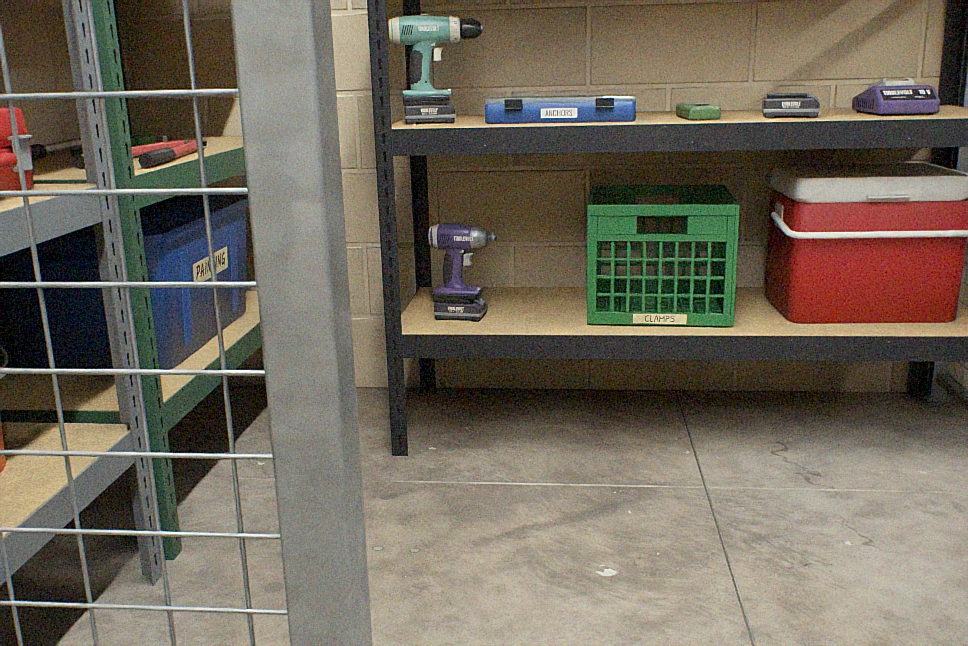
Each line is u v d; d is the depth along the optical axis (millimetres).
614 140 1937
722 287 2285
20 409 1695
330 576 515
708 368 2530
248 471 2117
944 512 1847
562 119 2009
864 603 1551
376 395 2579
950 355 1992
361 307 2578
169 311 1856
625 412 2409
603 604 1567
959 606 1536
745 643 1454
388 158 1990
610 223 2056
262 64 442
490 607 1567
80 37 1409
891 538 1754
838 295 2072
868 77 2288
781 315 2169
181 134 2493
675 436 2249
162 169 1699
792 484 1984
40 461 1465
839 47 2275
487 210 2470
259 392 2626
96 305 1825
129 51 2447
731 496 1937
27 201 494
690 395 2517
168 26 2418
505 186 2448
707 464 2091
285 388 486
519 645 1463
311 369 482
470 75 2378
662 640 1467
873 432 2242
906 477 2002
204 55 2430
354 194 2493
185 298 1925
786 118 1973
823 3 2252
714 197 2321
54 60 2167
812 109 1962
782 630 1484
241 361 2105
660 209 2029
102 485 1485
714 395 2512
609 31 2317
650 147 1934
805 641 1455
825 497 1922
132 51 2445
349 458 508
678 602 1567
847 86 2298
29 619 1567
